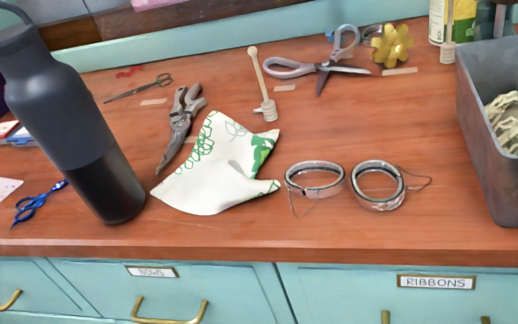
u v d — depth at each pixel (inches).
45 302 25.36
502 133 15.23
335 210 16.06
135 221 18.80
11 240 20.27
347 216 15.66
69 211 20.82
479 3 20.58
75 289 23.45
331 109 21.80
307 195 16.81
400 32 22.45
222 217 17.46
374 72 23.65
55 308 25.68
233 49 32.29
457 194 15.08
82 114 15.47
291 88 24.78
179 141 22.62
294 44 29.88
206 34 32.08
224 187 17.08
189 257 17.50
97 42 38.10
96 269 20.83
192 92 26.84
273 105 22.07
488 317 16.31
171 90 29.26
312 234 15.42
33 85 14.24
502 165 11.78
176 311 22.20
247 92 25.90
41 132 15.11
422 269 15.33
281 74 25.78
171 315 22.69
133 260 19.57
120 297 22.51
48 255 20.20
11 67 13.93
